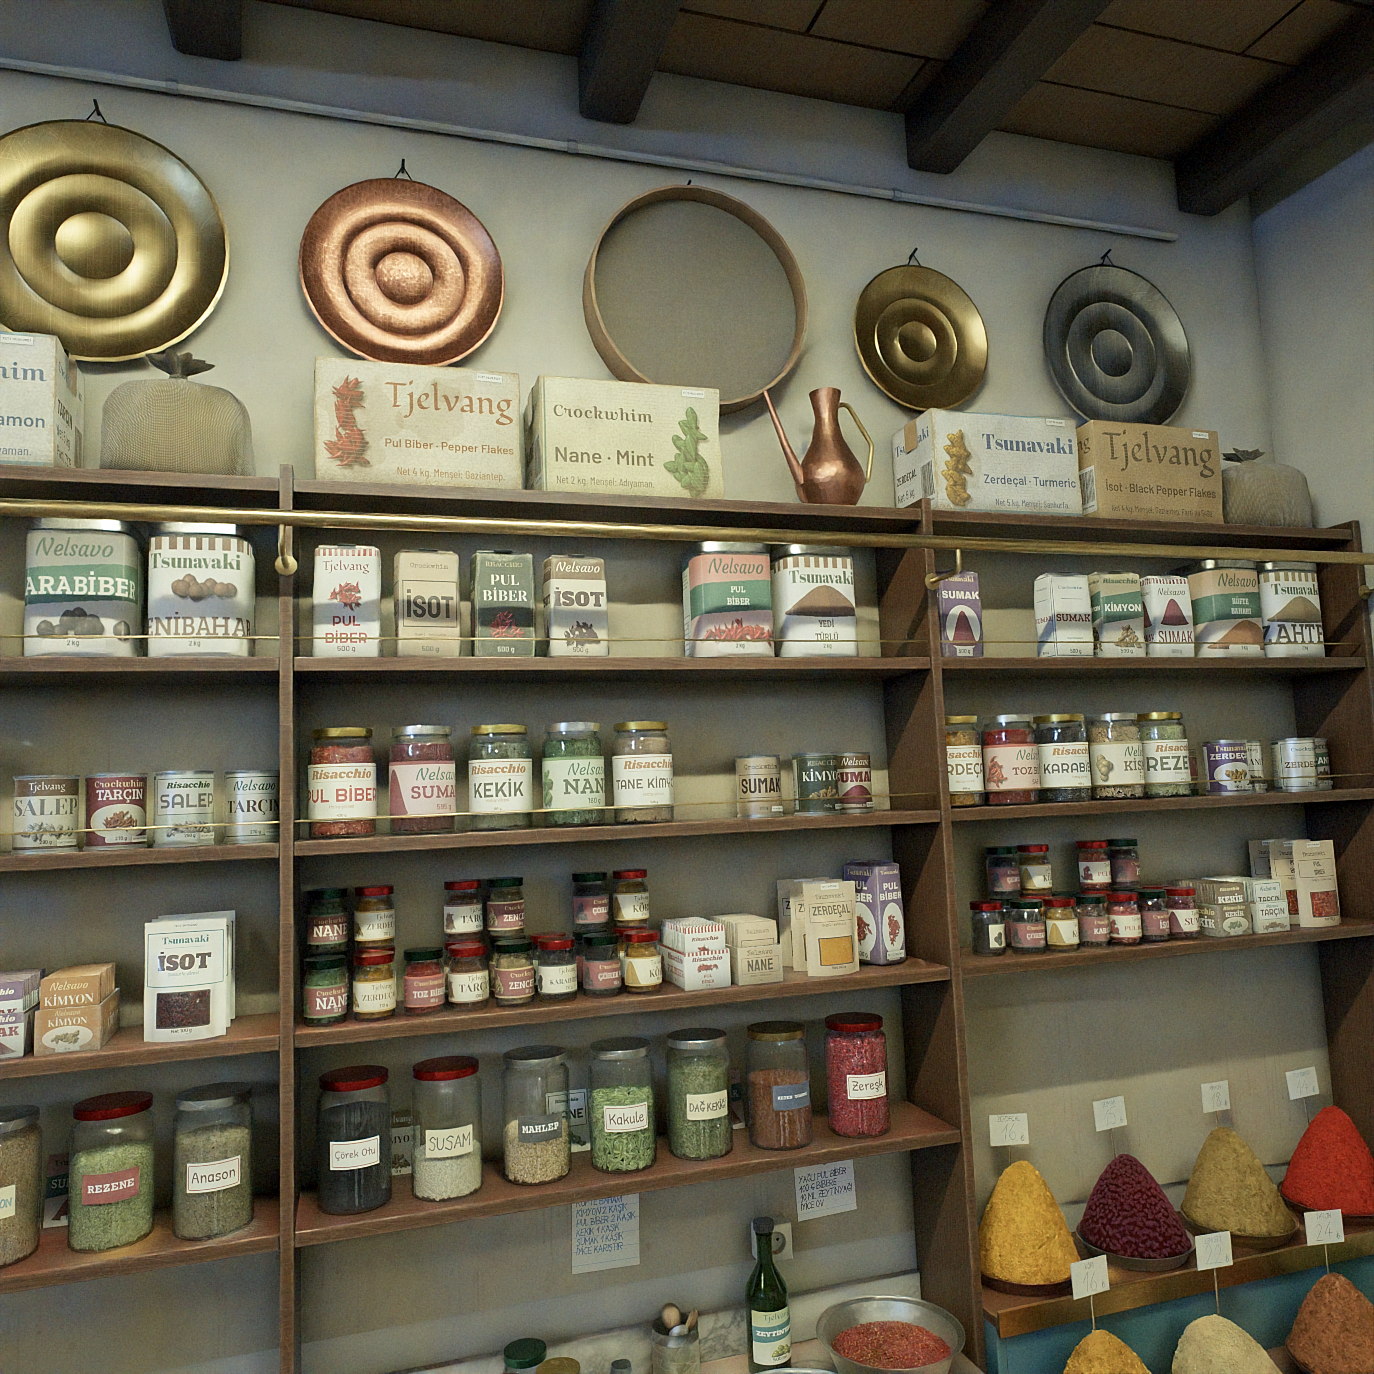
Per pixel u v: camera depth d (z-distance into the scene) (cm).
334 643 166.4
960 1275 186.0
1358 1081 228.3
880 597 212.4
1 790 163.8
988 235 232.8
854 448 216.8
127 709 170.3
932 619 194.4
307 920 168.2
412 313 191.5
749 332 209.0
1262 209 253.5
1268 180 251.8
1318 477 239.4
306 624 180.0
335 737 174.8
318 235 186.7
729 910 197.1
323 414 167.4
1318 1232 194.3
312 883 175.8
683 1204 188.6
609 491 180.7
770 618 189.2
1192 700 234.8
